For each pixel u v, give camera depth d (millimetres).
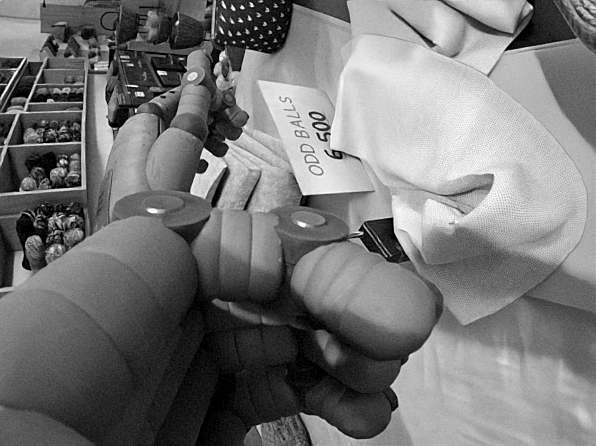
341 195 368
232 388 75
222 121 252
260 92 499
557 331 187
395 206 288
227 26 383
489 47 201
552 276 183
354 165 327
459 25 205
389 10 274
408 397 306
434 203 226
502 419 220
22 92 2121
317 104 350
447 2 198
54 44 3175
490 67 200
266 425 573
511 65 190
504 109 196
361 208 344
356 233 271
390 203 310
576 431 172
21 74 2319
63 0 4673
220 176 413
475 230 177
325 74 369
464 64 205
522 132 190
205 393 61
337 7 339
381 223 284
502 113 197
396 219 275
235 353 69
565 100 165
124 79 2109
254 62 507
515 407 211
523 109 184
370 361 59
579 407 171
